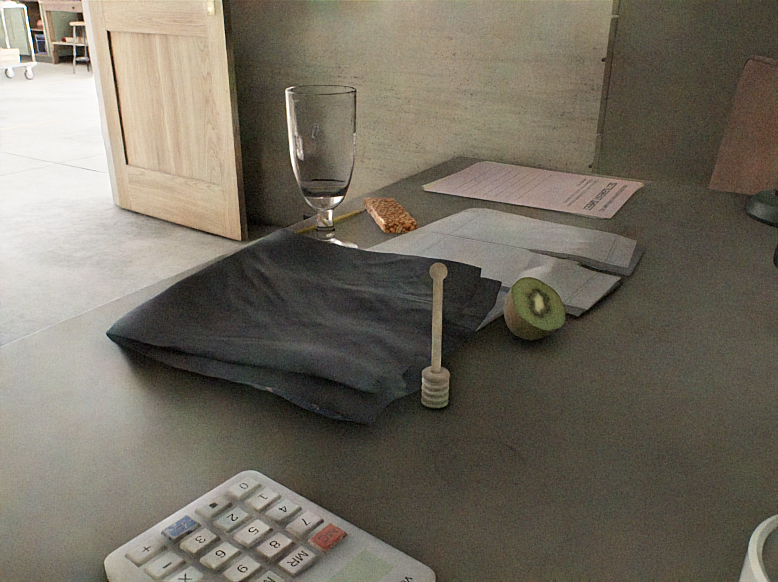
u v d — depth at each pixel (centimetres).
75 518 40.0
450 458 45.3
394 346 55.2
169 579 34.0
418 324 59.0
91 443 46.6
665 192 105.4
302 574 34.0
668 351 58.9
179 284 63.0
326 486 42.7
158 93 307.0
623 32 179.6
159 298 60.9
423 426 48.6
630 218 93.3
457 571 36.5
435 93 260.3
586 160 238.9
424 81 261.0
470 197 102.3
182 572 34.1
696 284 72.4
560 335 61.5
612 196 102.5
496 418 49.5
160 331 56.5
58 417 49.4
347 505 41.1
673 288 71.4
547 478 43.5
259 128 311.4
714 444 46.8
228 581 33.7
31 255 289.6
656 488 42.6
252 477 41.4
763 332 62.3
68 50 1036.9
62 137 518.3
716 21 167.9
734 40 167.2
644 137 185.6
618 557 37.4
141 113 318.6
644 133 185.2
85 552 37.6
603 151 192.5
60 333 61.4
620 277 72.9
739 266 77.2
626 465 44.7
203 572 34.4
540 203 98.9
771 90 139.0
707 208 97.8
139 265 279.8
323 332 57.4
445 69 254.9
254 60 299.9
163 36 293.1
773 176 133.7
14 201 362.6
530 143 247.4
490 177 112.4
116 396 51.9
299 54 286.6
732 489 42.6
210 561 34.7
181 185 316.3
